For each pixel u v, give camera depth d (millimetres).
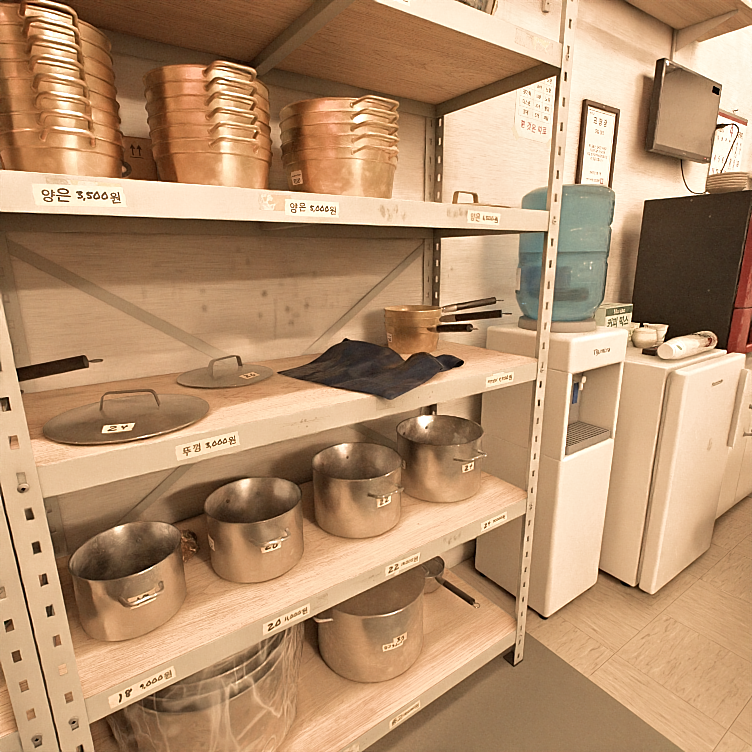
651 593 1649
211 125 735
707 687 1343
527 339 1461
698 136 2134
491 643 1340
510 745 1190
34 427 754
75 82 604
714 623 1576
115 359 1038
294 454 1350
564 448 1427
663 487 1557
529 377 1180
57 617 658
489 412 1637
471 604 1382
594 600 1686
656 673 1390
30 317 936
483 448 1687
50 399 904
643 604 1664
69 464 632
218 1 810
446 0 824
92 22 877
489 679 1375
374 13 855
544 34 1584
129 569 964
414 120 1358
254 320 1202
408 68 1106
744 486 2204
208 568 1002
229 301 1156
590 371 1614
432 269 1500
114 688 729
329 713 1139
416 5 792
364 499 1075
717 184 1819
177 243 1063
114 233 989
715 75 2292
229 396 913
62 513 1038
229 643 831
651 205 1953
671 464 1527
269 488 1115
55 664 669
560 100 1038
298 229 1212
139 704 896
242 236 1143
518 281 1504
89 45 640
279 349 1258
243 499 1108
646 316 2036
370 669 1203
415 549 1063
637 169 2066
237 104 750
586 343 1374
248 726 950
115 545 938
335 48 996
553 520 1486
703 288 1845
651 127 1936
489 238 1627
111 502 1092
